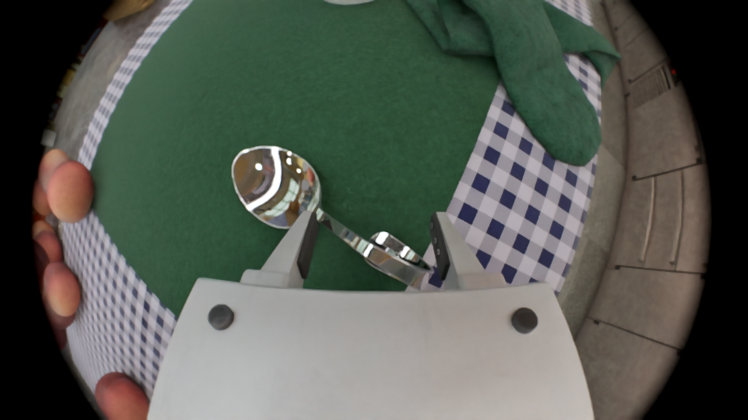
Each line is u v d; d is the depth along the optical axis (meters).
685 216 0.396
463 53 0.130
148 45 0.159
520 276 0.130
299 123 0.138
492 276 0.072
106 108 0.156
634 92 0.830
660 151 0.604
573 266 0.959
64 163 0.095
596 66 0.129
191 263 0.135
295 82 0.140
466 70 0.137
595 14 1.069
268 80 0.141
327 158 0.136
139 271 0.136
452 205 0.135
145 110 0.146
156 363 0.134
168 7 0.165
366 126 0.136
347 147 0.136
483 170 0.135
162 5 0.169
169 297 0.134
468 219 0.134
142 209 0.139
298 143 0.137
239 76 0.143
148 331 0.136
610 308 0.738
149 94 0.148
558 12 0.116
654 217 0.618
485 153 0.136
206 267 0.134
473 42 0.120
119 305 0.138
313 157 0.136
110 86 0.159
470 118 0.135
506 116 0.137
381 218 0.133
